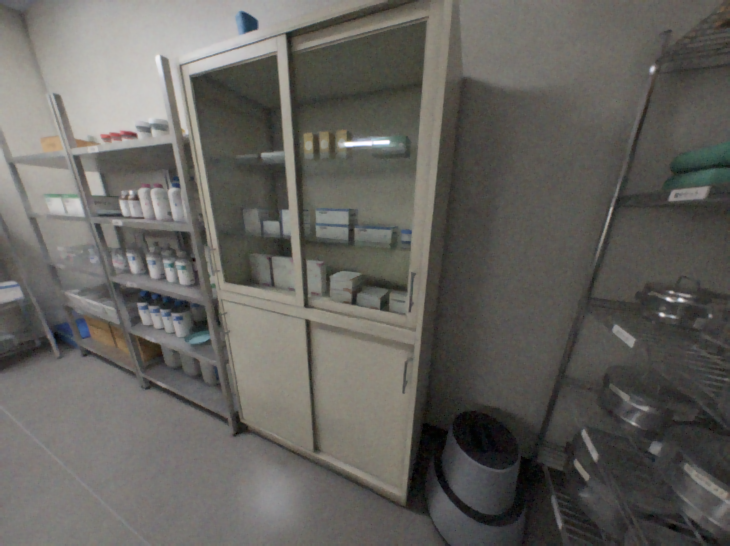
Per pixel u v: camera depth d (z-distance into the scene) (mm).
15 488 1044
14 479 1078
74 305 1774
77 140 1518
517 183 895
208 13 1200
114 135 1174
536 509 1032
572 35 741
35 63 1882
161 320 1451
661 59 640
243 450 1243
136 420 1393
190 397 1395
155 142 931
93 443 1252
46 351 2001
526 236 929
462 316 1110
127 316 1476
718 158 528
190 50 1301
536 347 1022
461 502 886
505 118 858
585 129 786
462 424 991
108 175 1922
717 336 526
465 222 999
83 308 1729
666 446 589
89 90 1729
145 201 1177
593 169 804
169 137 894
